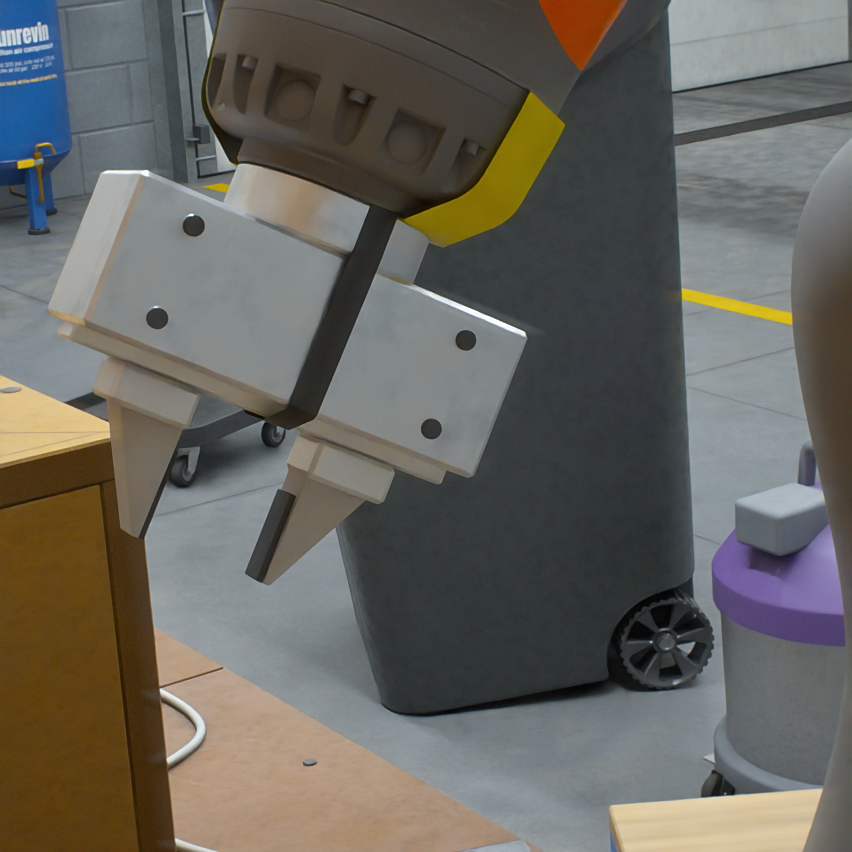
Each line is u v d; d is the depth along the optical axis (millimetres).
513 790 2960
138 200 622
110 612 831
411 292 651
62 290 660
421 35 619
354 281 641
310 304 641
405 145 627
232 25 646
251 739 1089
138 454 648
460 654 3173
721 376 4794
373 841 977
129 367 641
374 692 3302
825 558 2623
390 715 3219
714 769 2860
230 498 4225
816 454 1119
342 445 667
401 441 654
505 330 661
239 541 3987
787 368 4819
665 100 2978
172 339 629
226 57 645
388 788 1026
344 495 669
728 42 8714
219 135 675
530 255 2998
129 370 641
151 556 3943
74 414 851
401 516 3095
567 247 3001
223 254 631
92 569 823
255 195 646
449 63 622
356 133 624
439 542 3115
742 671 2722
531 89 639
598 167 2971
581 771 3001
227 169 7594
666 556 3166
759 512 2636
